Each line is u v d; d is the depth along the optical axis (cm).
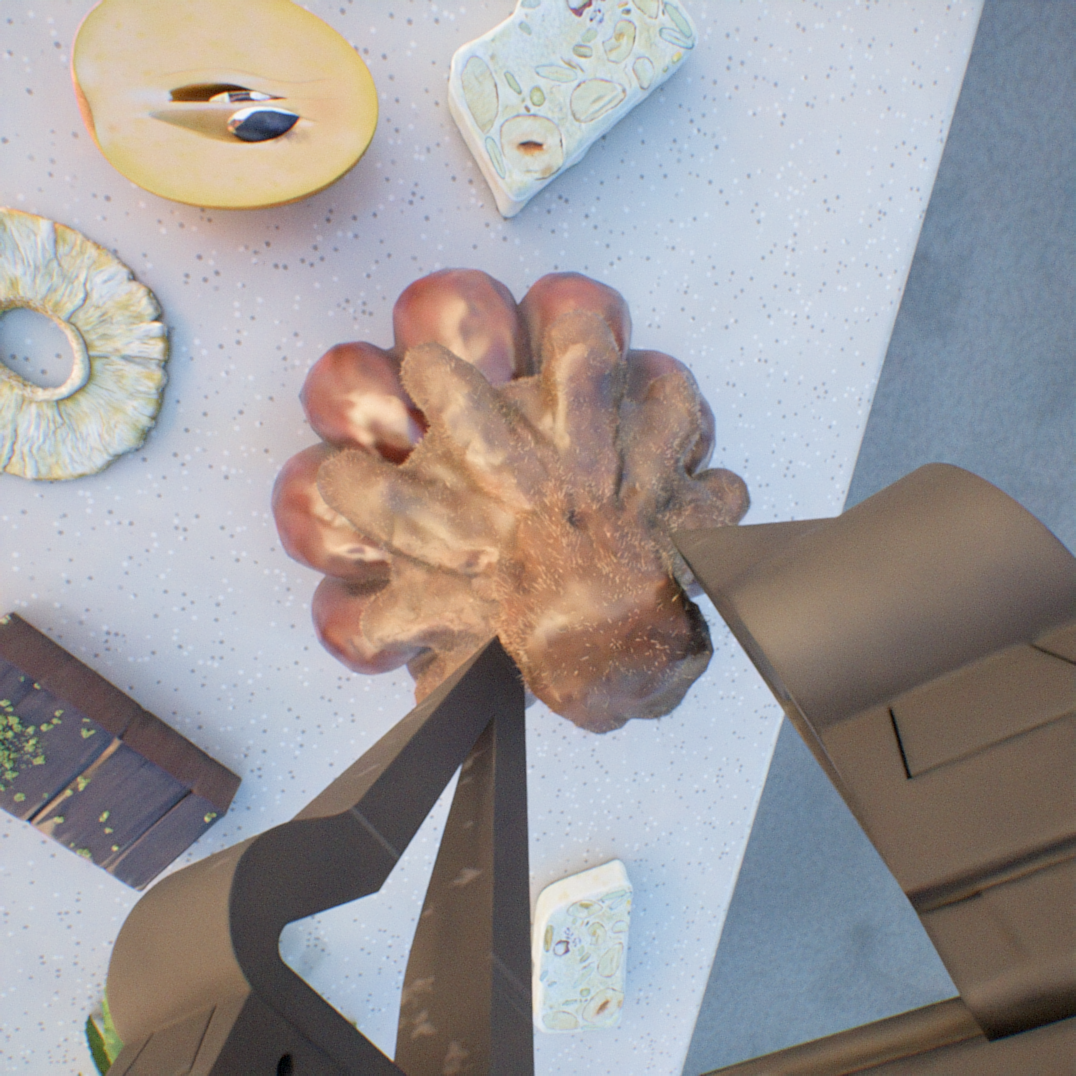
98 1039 24.6
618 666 9.2
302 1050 5.8
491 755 10.7
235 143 17.2
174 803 22.0
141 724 22.2
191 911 6.1
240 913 5.9
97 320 19.4
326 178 17.9
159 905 6.5
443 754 9.5
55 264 18.8
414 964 9.0
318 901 6.6
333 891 6.8
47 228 18.5
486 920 8.7
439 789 9.0
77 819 21.2
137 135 16.6
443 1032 8.1
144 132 16.6
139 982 6.1
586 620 9.1
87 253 19.0
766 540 7.6
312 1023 6.0
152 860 22.2
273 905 6.2
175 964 6.0
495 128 19.8
